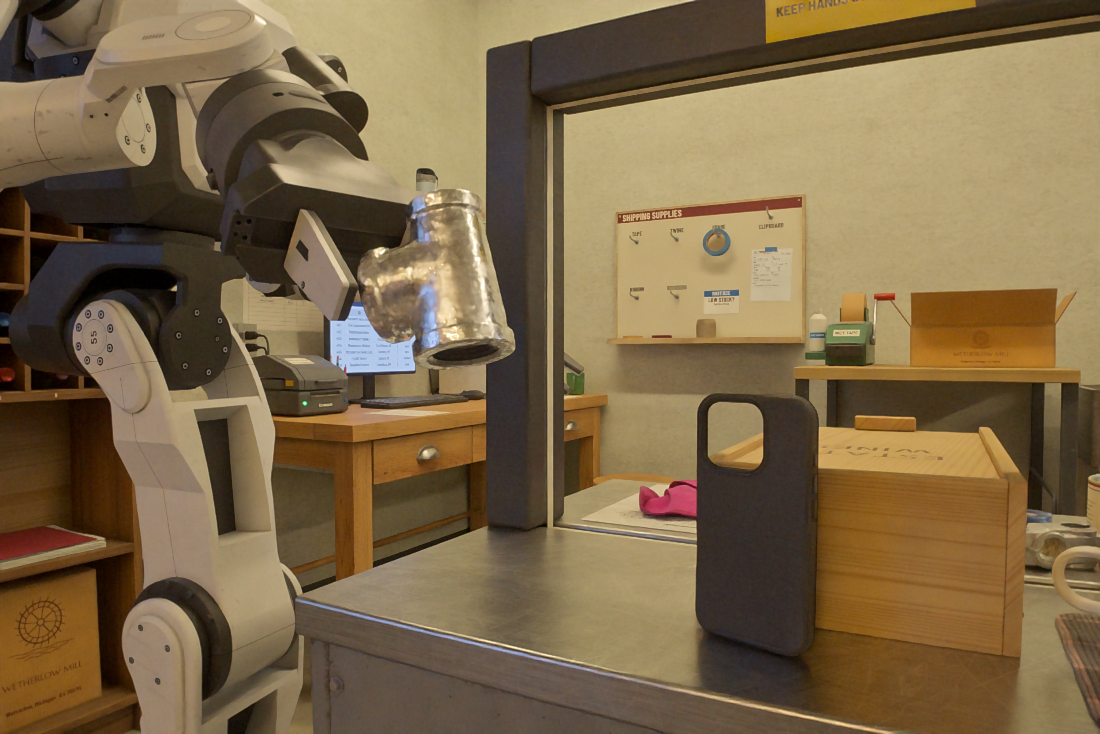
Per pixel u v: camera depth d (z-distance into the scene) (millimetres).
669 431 3062
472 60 3460
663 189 3056
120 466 1729
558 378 776
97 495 1784
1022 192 2419
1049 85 2369
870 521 447
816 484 410
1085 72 2316
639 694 395
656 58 651
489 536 707
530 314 724
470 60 3445
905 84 2592
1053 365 1897
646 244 3078
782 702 363
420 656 470
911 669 398
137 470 793
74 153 469
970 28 552
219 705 795
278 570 855
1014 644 408
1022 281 2426
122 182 740
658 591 541
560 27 3280
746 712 366
